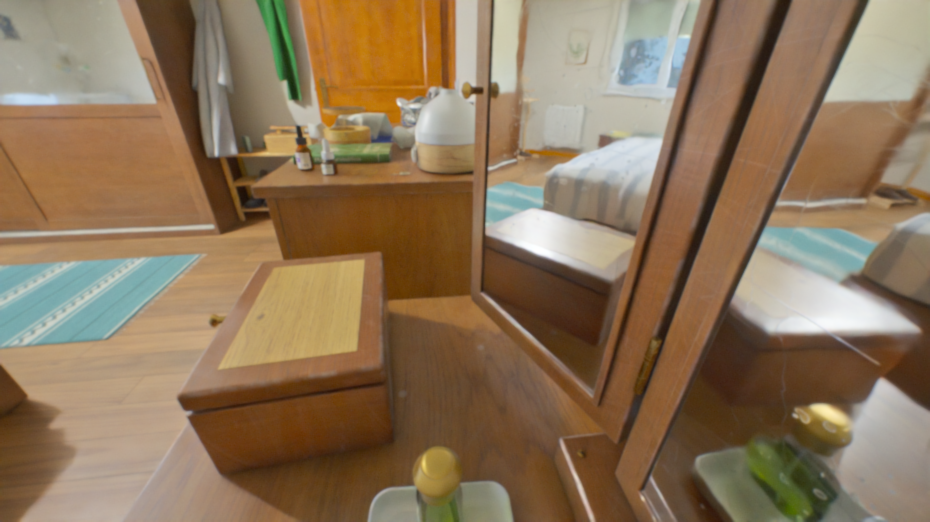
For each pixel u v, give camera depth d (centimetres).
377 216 71.5
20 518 97.4
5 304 187.2
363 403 32.8
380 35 252.8
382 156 81.6
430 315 56.1
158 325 172.7
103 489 104.3
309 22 244.0
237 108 283.4
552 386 43.3
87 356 153.5
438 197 71.1
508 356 48.0
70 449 115.4
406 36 255.0
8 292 197.5
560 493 32.2
